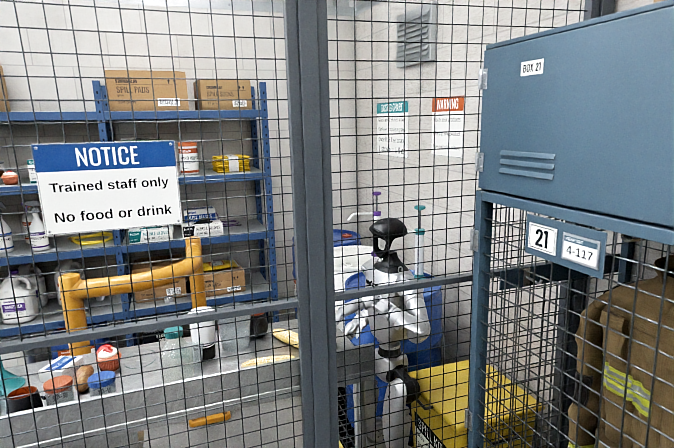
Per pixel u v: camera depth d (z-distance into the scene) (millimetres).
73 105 3019
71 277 2055
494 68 1219
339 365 1531
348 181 3720
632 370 1292
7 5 2821
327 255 1397
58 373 1550
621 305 1324
